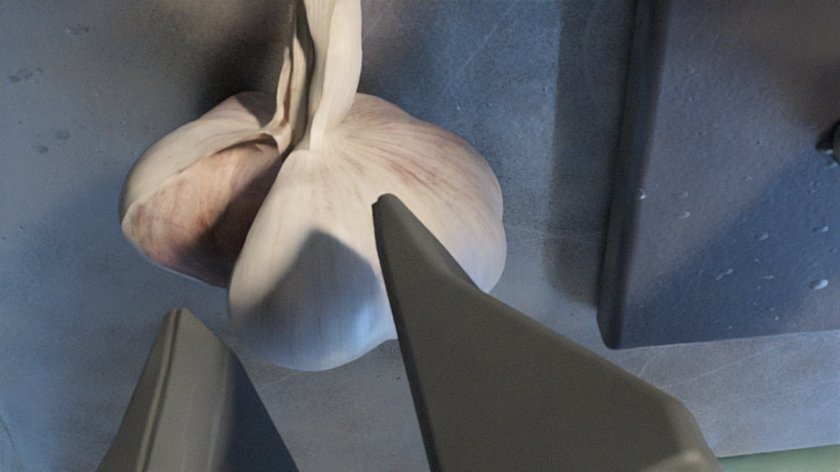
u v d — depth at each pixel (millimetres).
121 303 275
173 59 228
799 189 252
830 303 281
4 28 219
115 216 256
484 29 230
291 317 196
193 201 212
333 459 328
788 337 309
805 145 243
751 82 230
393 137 212
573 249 277
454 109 244
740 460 512
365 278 196
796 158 245
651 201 250
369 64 234
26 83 229
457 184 211
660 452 108
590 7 229
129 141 241
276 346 200
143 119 238
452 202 209
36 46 223
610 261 270
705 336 285
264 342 199
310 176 199
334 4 202
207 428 171
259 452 178
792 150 244
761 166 246
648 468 108
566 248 276
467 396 130
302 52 208
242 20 223
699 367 314
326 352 201
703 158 243
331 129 206
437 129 218
